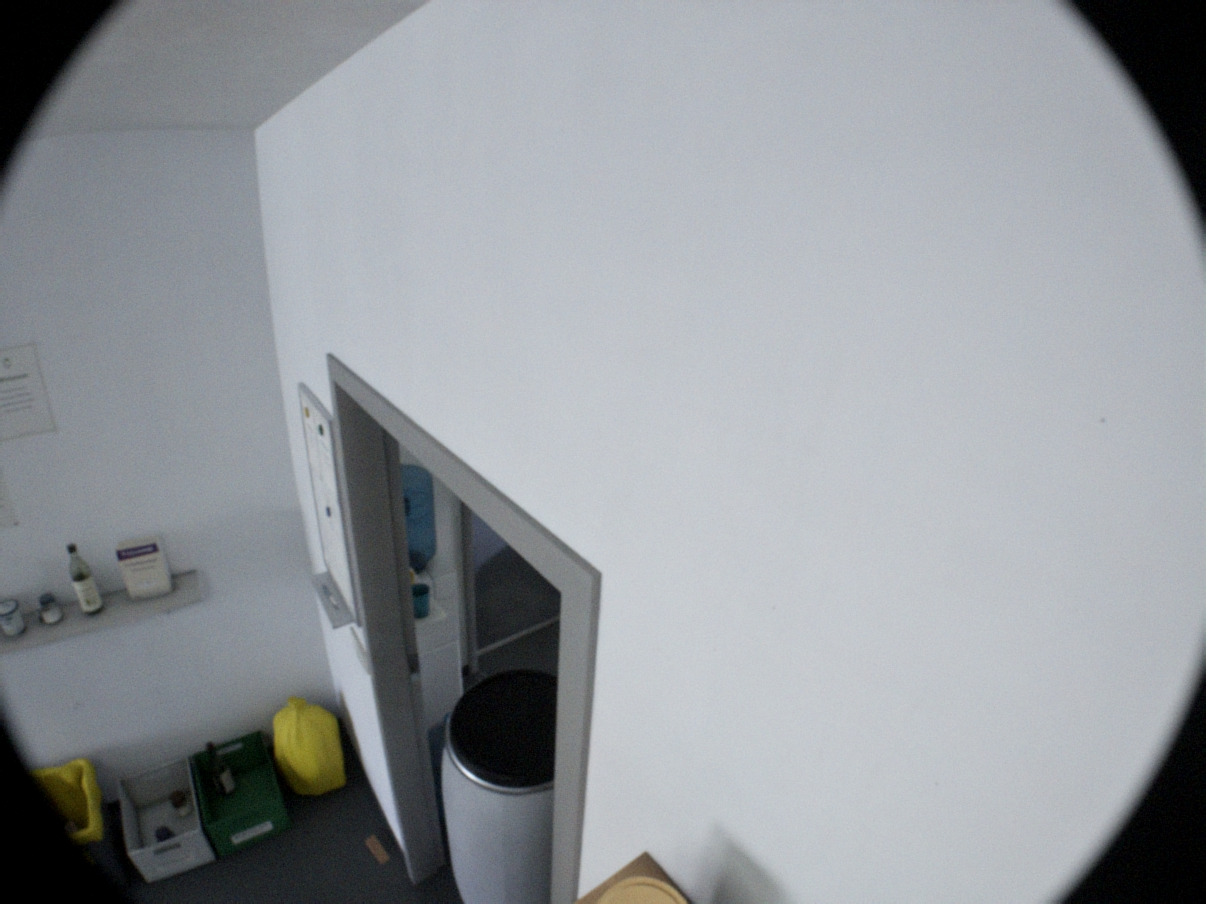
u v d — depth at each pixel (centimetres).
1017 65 21.1
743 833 45.1
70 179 141.7
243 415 197.1
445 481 80.6
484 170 58.0
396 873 204.8
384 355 96.0
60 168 138.7
